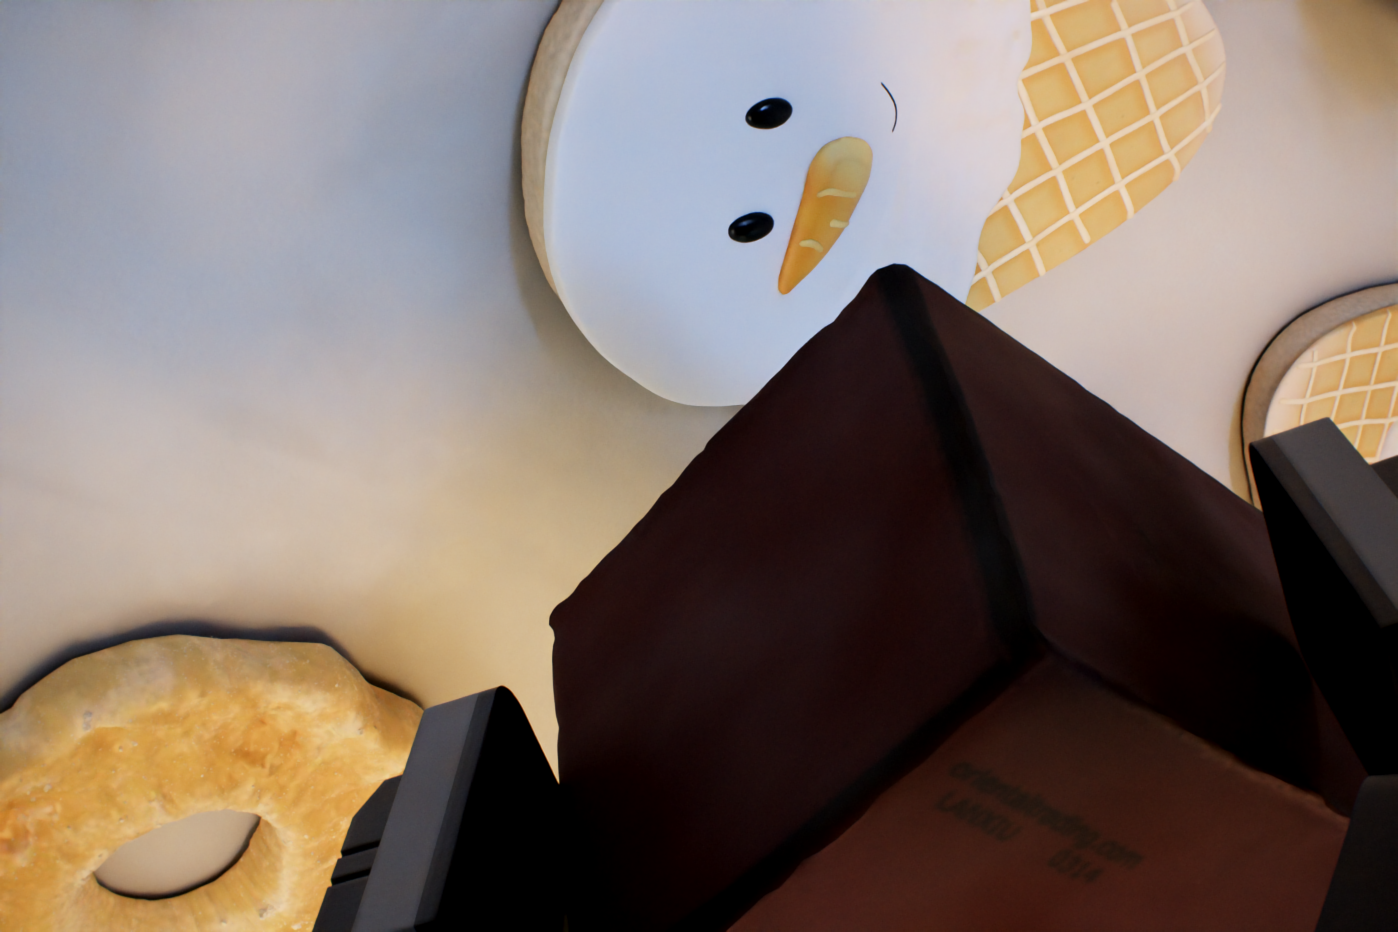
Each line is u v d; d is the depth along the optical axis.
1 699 0.207
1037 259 0.235
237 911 0.239
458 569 0.231
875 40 0.200
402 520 0.221
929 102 0.209
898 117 0.208
